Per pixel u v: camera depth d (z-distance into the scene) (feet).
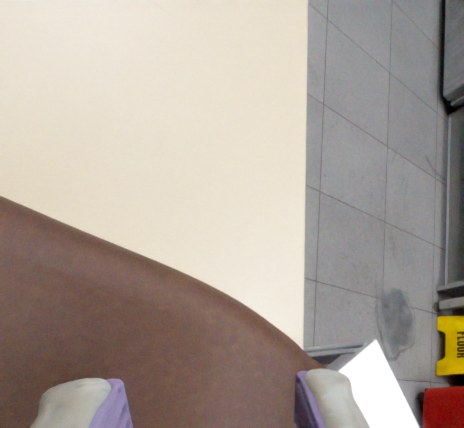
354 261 4.492
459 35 5.377
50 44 0.760
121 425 0.266
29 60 0.738
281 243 1.107
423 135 5.425
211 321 0.452
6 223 0.354
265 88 1.082
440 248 5.645
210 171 0.971
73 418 0.230
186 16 0.939
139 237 0.860
